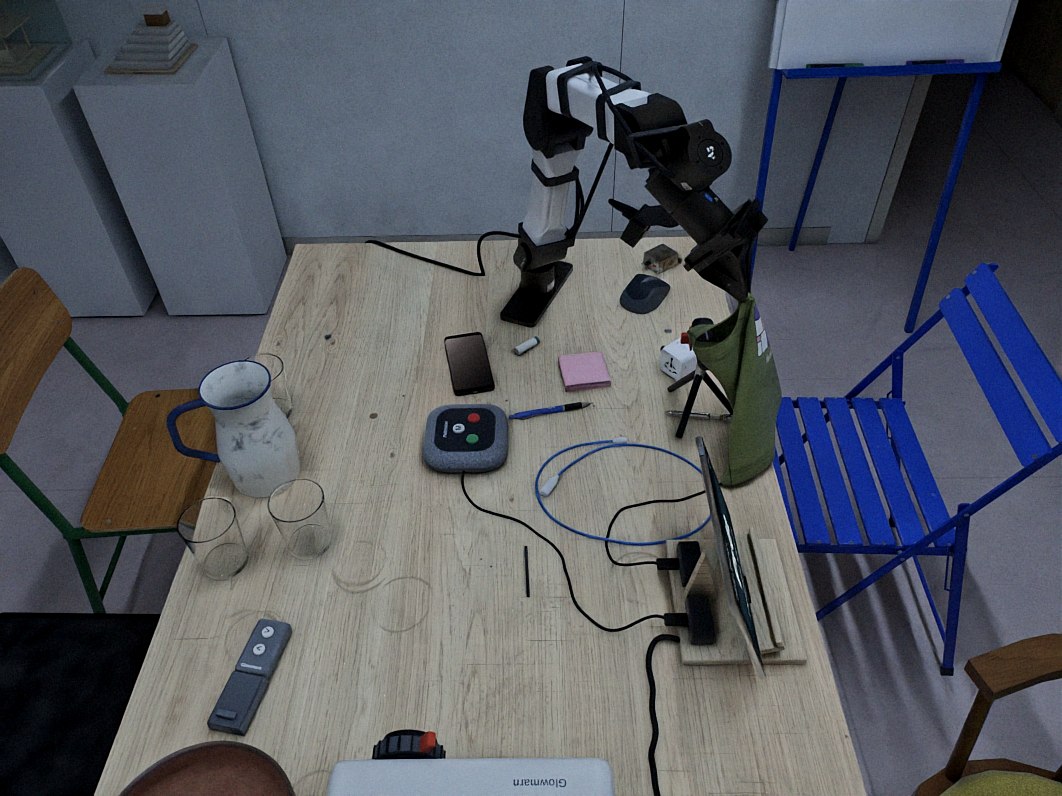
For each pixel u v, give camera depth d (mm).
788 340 2579
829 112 2492
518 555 1140
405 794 823
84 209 2446
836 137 2667
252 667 1008
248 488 1206
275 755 952
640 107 1027
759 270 2846
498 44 2464
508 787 825
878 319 2641
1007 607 1896
